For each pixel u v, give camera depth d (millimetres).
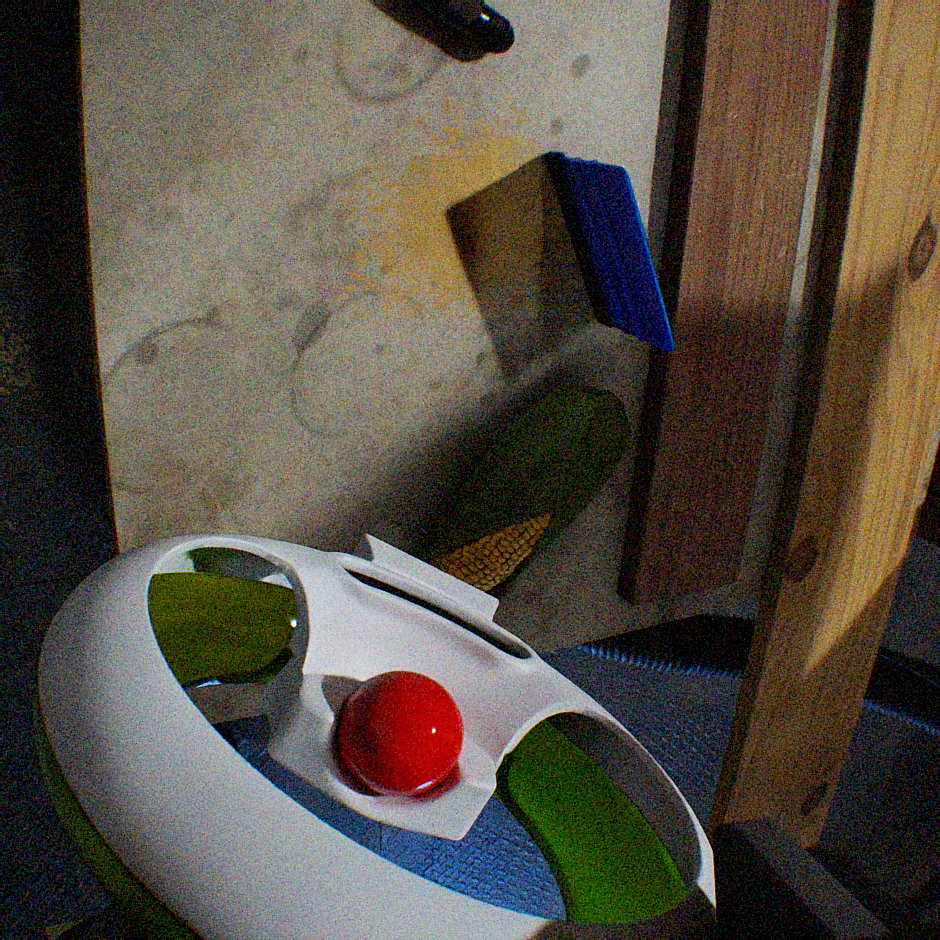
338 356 458
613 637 966
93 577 119
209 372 433
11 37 1032
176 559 149
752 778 727
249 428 452
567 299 501
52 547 1304
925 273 590
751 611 2026
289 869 82
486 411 507
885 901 87
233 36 379
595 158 476
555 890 2130
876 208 549
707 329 526
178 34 369
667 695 2012
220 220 408
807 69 488
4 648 1327
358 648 152
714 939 108
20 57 1046
